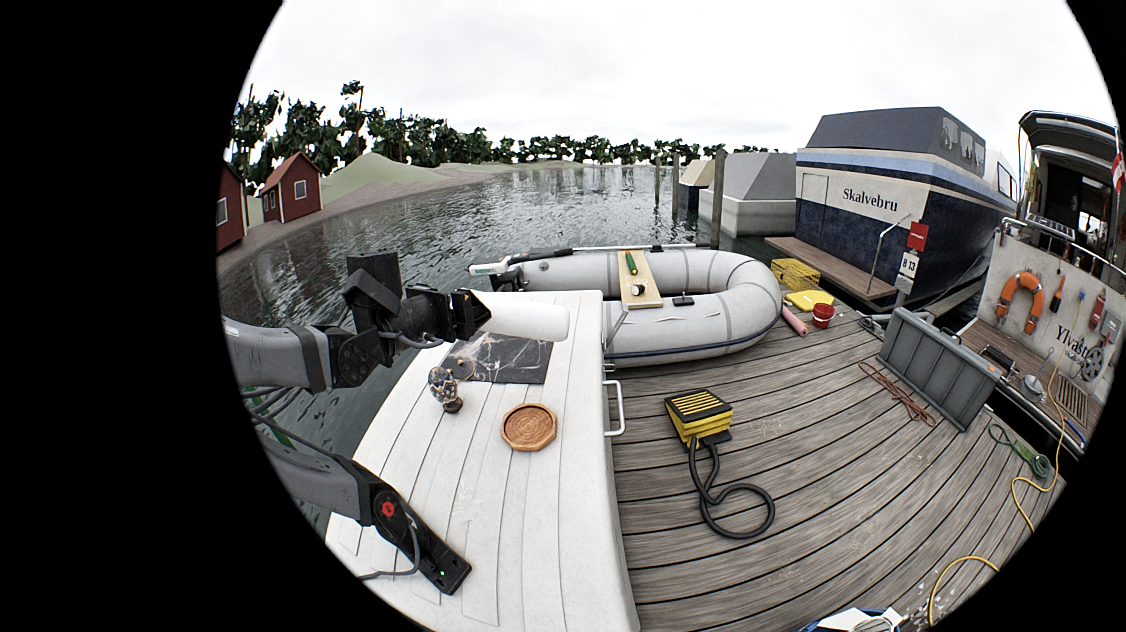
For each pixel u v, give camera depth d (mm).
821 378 1201
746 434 922
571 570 156
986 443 459
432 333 273
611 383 549
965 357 712
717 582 358
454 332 298
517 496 245
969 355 704
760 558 422
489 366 495
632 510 605
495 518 195
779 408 1043
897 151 2138
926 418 770
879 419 870
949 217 2060
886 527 386
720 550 466
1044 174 1294
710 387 1194
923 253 2177
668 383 1217
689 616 246
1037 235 1549
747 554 443
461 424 334
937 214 1986
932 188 1832
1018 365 755
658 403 1091
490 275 1418
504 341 590
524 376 490
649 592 326
